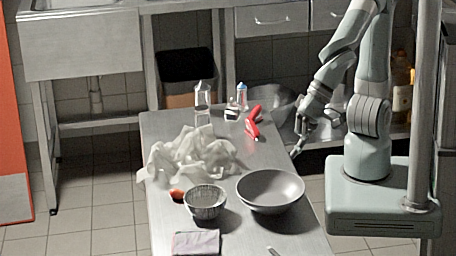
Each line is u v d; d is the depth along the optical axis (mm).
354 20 1821
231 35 3388
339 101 3933
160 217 1820
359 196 2003
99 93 3700
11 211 3512
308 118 1784
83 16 3236
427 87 1800
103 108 4047
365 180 2064
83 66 3318
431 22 1740
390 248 3245
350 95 3887
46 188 3539
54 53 3278
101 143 4120
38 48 3260
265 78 4115
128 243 3370
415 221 1935
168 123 2272
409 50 4174
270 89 3940
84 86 3986
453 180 1956
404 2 4065
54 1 3625
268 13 3348
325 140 3688
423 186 1903
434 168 1984
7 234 3478
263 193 1875
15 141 3392
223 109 2341
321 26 3406
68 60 3298
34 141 4061
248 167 2014
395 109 3758
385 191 2019
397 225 1946
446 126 1916
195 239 1715
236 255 1671
